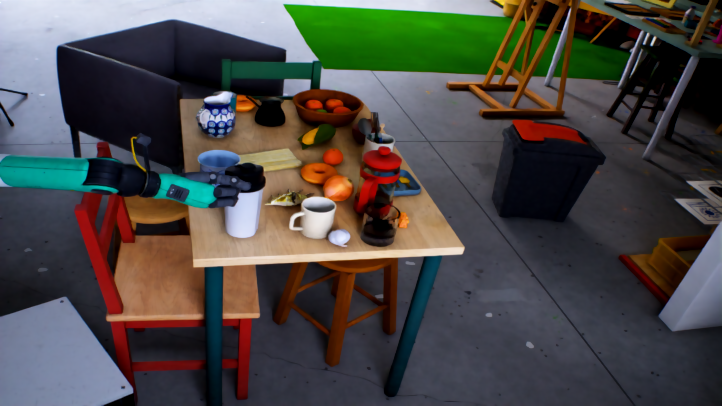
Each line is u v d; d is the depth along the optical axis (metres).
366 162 1.571
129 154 3.218
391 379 1.992
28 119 3.440
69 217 2.690
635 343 2.405
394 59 5.008
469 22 6.352
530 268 2.754
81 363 1.655
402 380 2.115
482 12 6.834
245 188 1.317
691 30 3.871
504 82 4.359
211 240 1.500
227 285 1.780
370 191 1.607
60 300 1.850
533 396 2.116
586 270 2.790
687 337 2.470
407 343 1.867
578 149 2.822
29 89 3.788
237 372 1.901
